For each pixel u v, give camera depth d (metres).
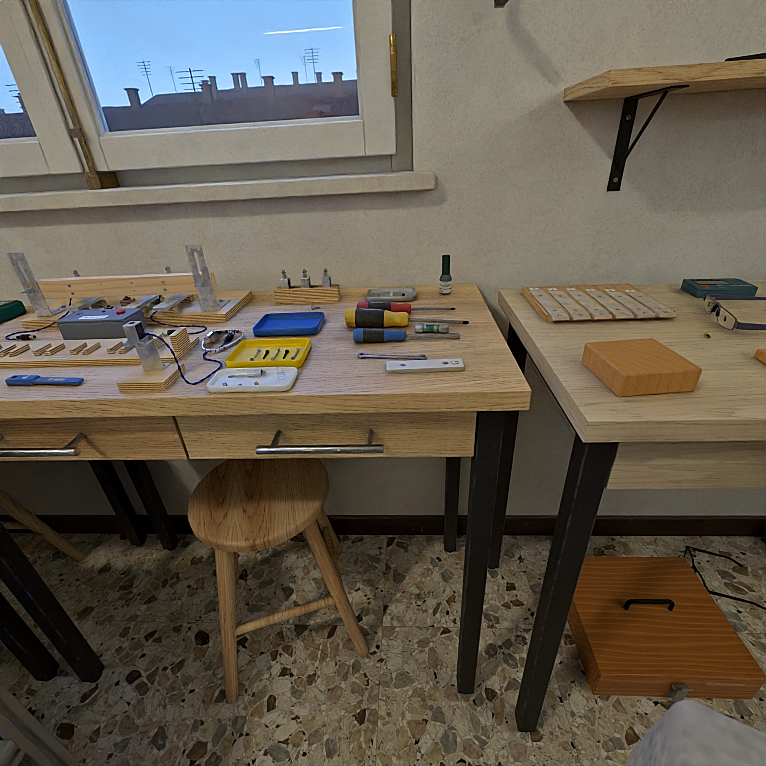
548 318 0.671
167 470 1.227
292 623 1.067
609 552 1.203
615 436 0.435
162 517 1.226
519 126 0.760
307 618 1.077
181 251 0.904
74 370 0.603
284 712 0.896
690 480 0.498
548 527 1.249
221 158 0.836
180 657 1.008
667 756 0.163
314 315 0.737
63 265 0.933
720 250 0.849
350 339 0.652
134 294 0.759
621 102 0.735
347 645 1.012
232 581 0.827
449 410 0.506
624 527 1.233
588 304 0.698
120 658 1.013
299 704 0.908
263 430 0.574
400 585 1.145
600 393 0.474
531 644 0.726
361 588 1.144
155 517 1.214
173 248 0.902
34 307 0.780
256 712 0.899
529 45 0.703
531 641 0.726
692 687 0.856
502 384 0.503
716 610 0.949
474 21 0.691
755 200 0.801
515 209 0.830
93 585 1.196
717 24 0.677
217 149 0.828
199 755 0.839
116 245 0.905
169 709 0.912
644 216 0.824
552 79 0.724
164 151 0.835
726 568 1.139
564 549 0.567
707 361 0.527
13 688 0.966
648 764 0.175
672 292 0.769
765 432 0.423
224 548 0.756
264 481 0.892
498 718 0.867
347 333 0.674
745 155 0.765
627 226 0.835
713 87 0.653
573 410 0.465
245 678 0.959
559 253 0.867
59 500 1.314
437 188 0.818
